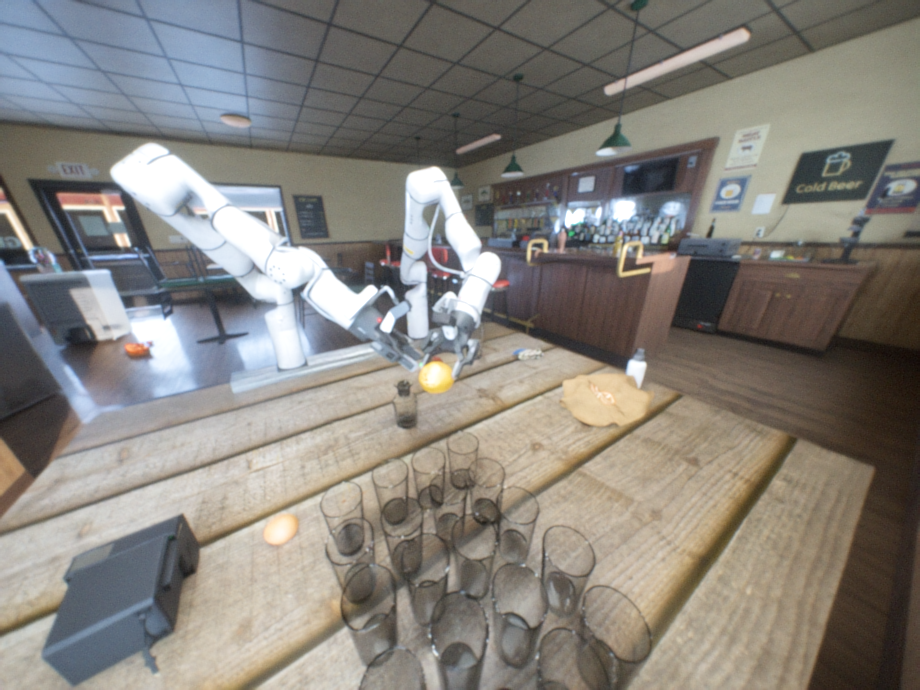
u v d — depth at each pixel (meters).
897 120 2.603
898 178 2.653
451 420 0.805
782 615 0.394
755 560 0.458
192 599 0.427
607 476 0.614
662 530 0.504
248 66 2.830
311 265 0.604
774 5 2.224
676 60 2.818
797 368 2.710
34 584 0.453
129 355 3.404
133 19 2.193
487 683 0.341
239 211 0.581
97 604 0.351
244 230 0.563
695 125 3.715
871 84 2.670
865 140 2.751
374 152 6.051
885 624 1.005
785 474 0.610
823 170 2.962
